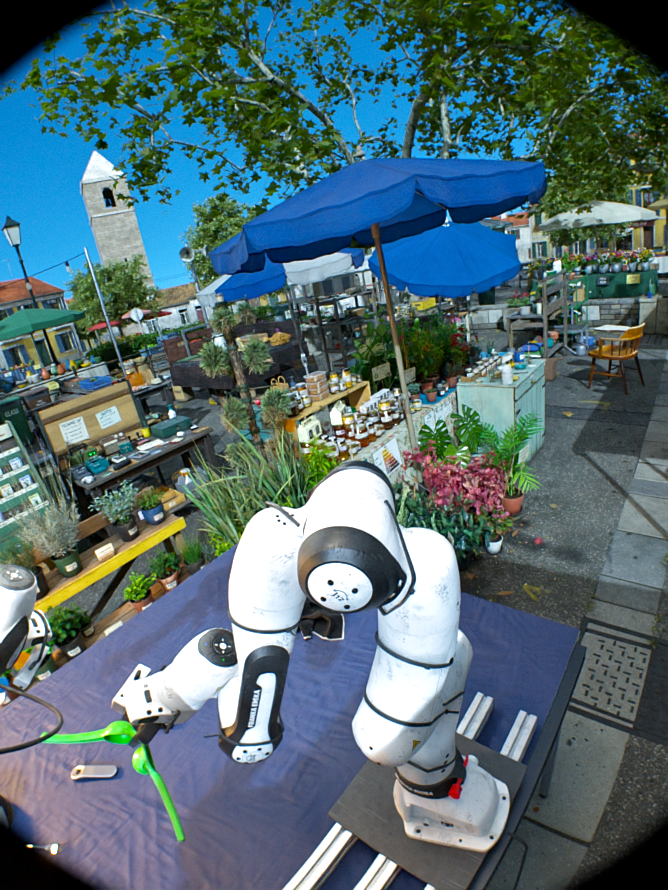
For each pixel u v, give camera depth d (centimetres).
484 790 71.5
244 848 77.9
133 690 65.7
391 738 56.2
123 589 317.0
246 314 241.8
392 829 74.1
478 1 453.6
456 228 450.9
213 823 83.4
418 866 67.1
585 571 251.2
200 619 144.9
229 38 603.5
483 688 103.5
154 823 84.1
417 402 339.0
